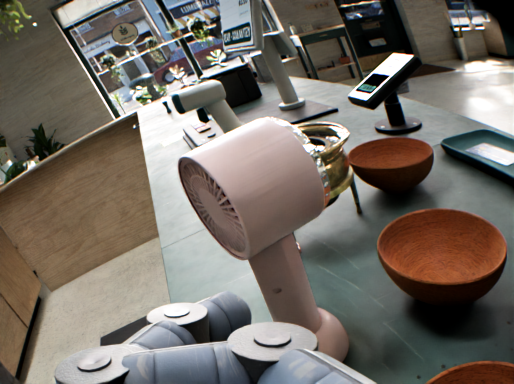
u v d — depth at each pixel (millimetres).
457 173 446
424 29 3836
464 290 265
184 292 508
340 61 4244
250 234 238
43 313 2928
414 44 4083
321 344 322
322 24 3970
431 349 301
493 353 270
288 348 77
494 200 379
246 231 235
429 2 3470
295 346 78
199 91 647
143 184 2667
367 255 410
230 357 78
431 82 3459
